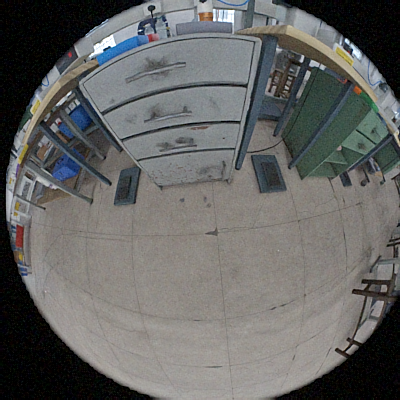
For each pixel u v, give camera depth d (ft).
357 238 2.006
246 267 2.011
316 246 2.072
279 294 1.768
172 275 1.947
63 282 1.351
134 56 0.338
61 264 1.597
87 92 0.400
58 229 2.029
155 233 2.221
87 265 1.809
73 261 1.758
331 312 1.313
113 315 1.407
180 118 1.027
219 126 1.182
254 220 2.319
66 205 2.373
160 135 1.188
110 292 1.656
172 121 1.044
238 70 0.598
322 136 1.649
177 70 0.562
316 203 2.431
